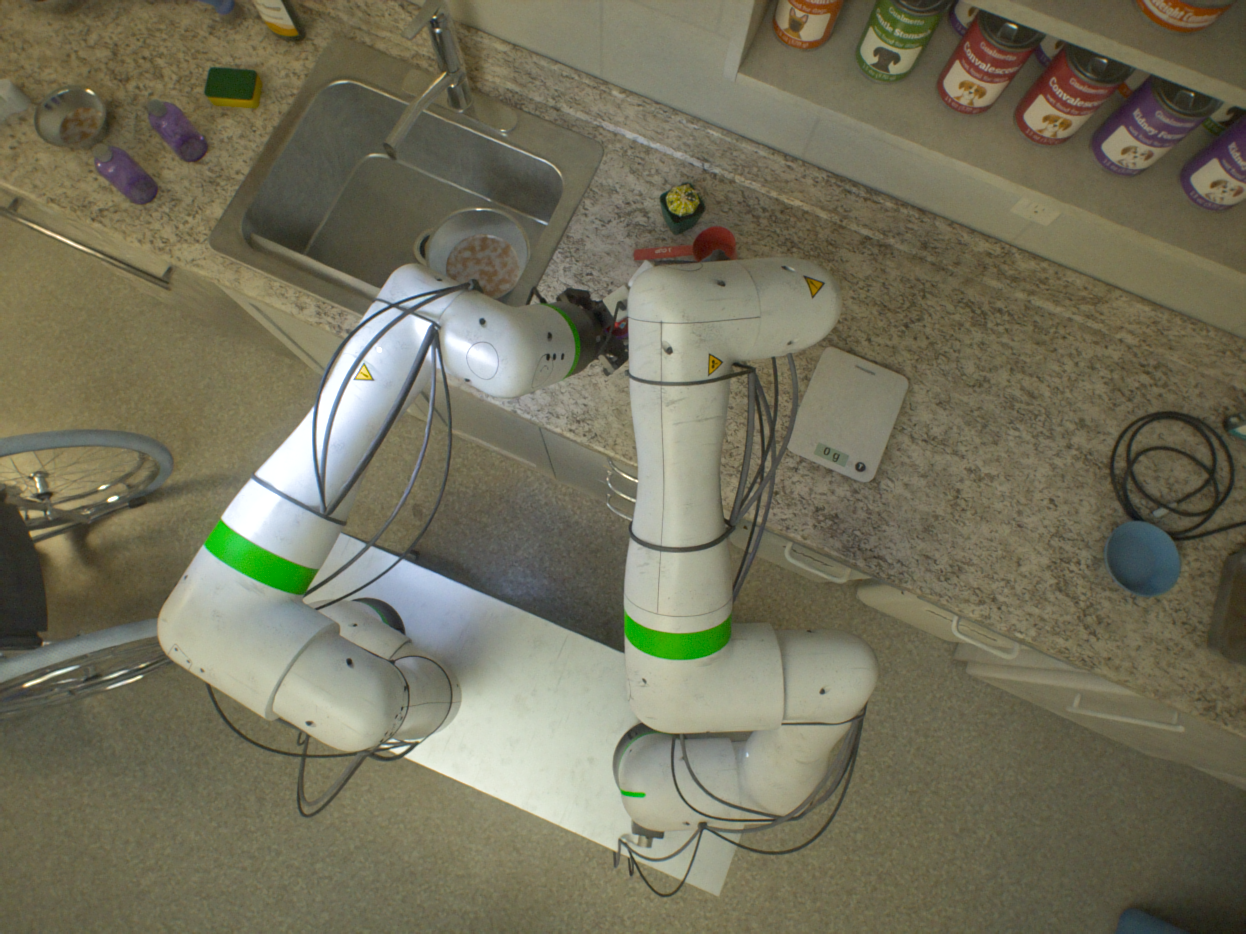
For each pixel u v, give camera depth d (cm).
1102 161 89.3
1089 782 213.7
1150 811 212.3
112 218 146.7
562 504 228.5
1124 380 142.1
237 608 82.0
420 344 88.6
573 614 221.8
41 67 153.4
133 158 149.4
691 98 137.7
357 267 168.9
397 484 229.2
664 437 75.8
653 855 137.4
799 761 101.9
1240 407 141.2
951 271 146.3
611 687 143.4
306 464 85.2
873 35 87.3
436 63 154.6
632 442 138.6
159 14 156.3
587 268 145.6
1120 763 214.9
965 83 87.1
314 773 212.0
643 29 127.2
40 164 148.9
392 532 226.2
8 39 154.7
